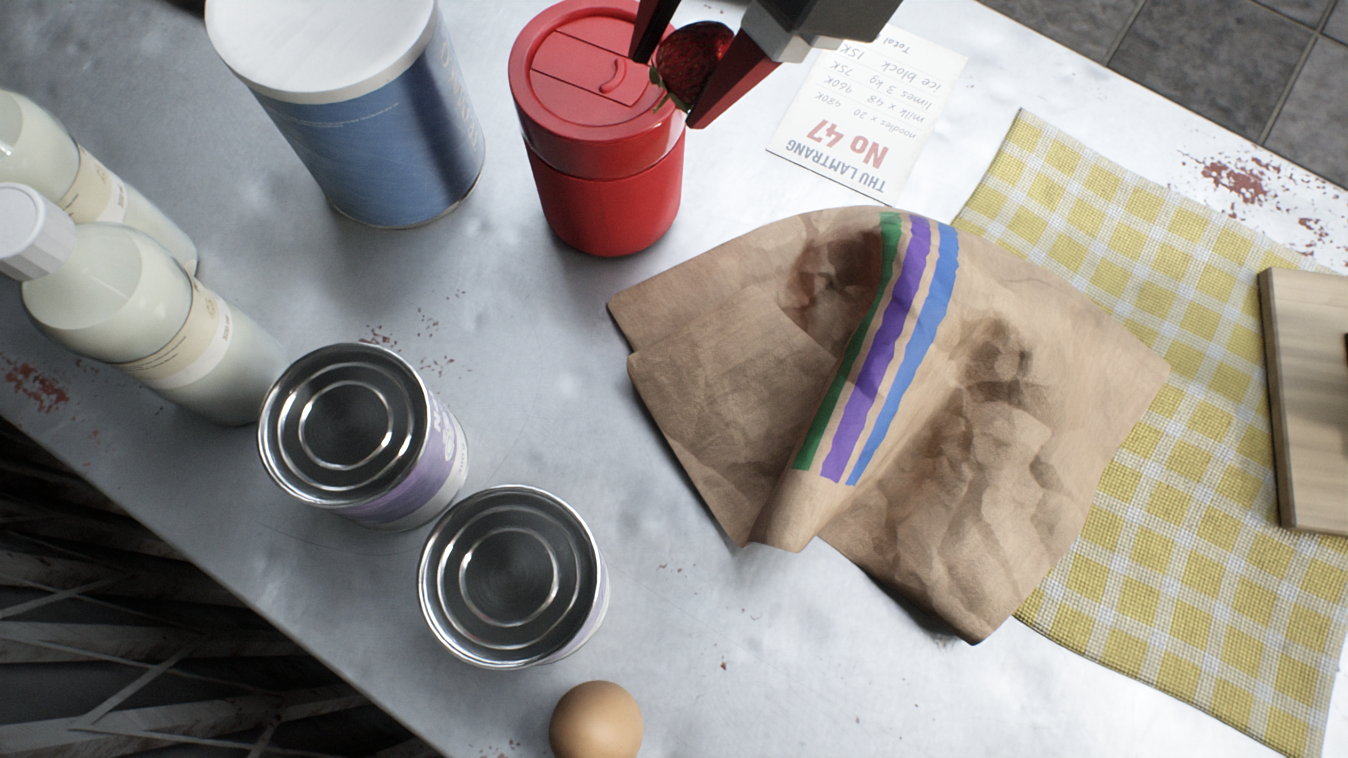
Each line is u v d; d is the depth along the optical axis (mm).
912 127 497
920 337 366
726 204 479
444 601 333
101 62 505
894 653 402
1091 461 406
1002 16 526
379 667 396
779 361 424
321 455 352
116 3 519
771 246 466
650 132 357
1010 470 386
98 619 718
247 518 418
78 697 574
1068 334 407
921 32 521
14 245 273
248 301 456
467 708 391
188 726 591
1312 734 391
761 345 423
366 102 367
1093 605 409
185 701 680
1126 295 464
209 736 633
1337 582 414
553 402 440
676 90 306
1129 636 404
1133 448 436
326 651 398
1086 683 399
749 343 424
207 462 427
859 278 428
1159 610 409
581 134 352
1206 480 431
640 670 398
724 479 417
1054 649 403
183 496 421
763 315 428
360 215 460
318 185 480
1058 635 404
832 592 411
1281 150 1394
